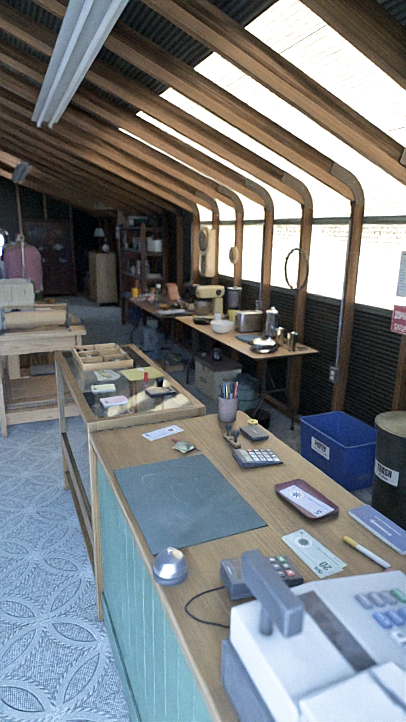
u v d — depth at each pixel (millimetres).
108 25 1950
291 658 667
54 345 3845
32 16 2751
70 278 11565
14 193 11059
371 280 3332
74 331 3826
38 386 4325
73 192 8726
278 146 2945
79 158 5843
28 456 3538
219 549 1147
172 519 1258
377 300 3297
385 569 1088
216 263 5618
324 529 1231
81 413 1953
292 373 4219
